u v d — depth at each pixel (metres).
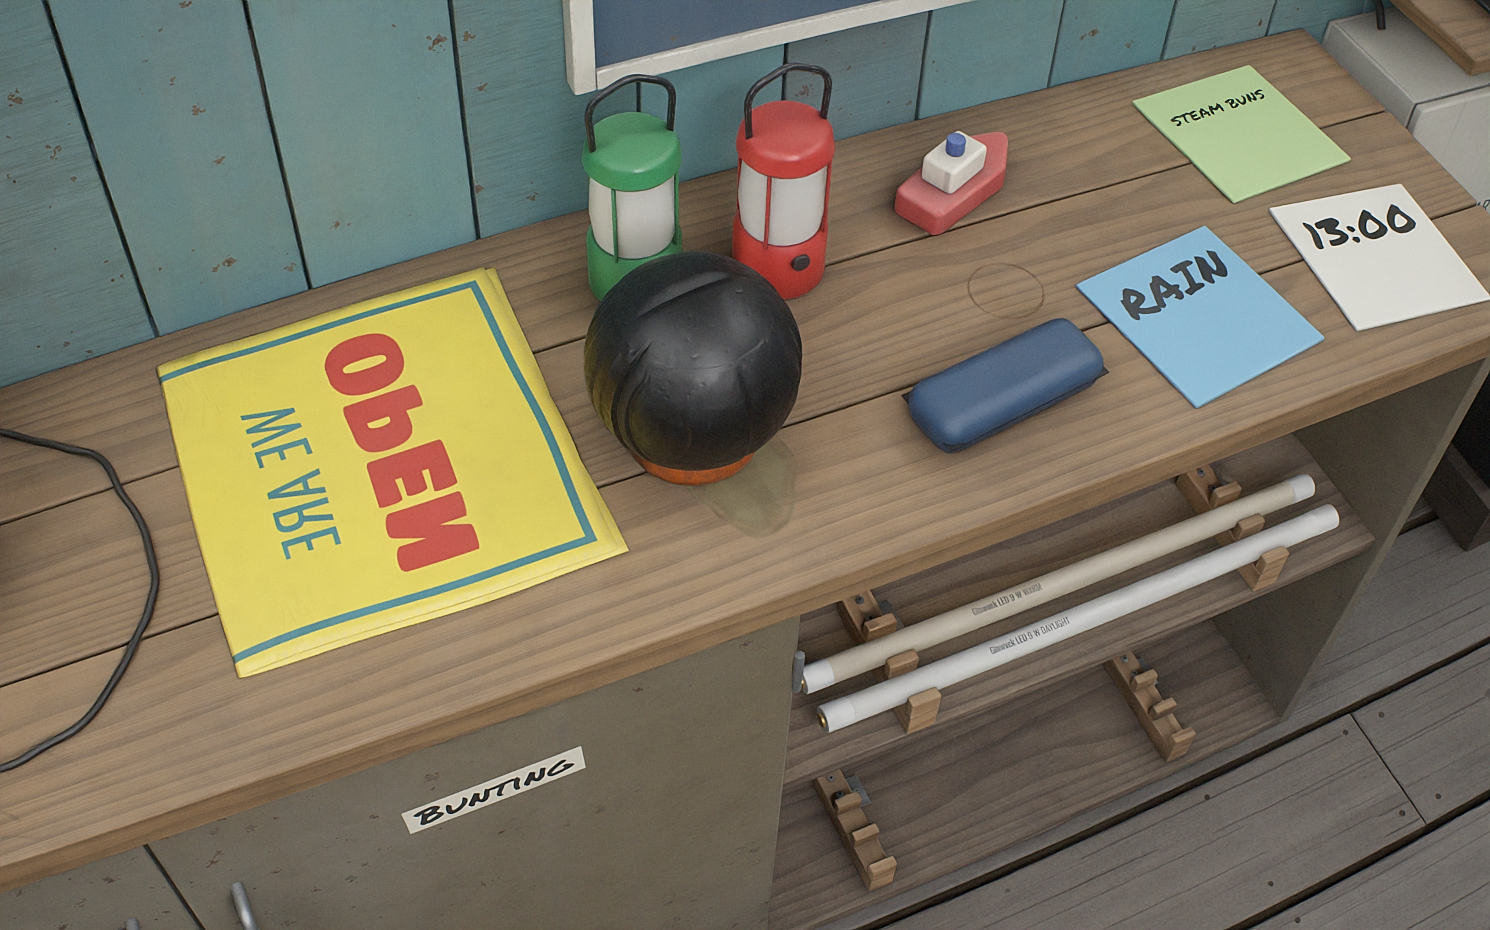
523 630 1.061
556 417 1.168
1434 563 2.186
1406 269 1.302
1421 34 1.525
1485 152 1.551
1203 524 1.557
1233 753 1.994
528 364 1.199
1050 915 1.852
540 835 1.242
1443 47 1.389
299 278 1.239
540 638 1.058
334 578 1.076
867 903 1.756
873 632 1.478
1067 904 1.861
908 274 1.276
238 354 1.197
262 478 1.127
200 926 1.144
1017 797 1.837
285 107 1.111
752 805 1.366
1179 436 1.183
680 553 1.104
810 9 1.229
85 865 1.004
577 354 1.212
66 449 1.135
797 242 1.211
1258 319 1.256
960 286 1.270
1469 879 1.886
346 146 1.162
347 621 1.055
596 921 1.422
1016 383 1.158
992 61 1.382
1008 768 1.860
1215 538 1.612
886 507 1.133
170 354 1.201
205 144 1.103
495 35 1.142
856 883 1.766
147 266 1.161
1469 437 2.145
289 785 1.006
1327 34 1.537
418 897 1.239
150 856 1.034
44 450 1.140
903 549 1.112
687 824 1.340
